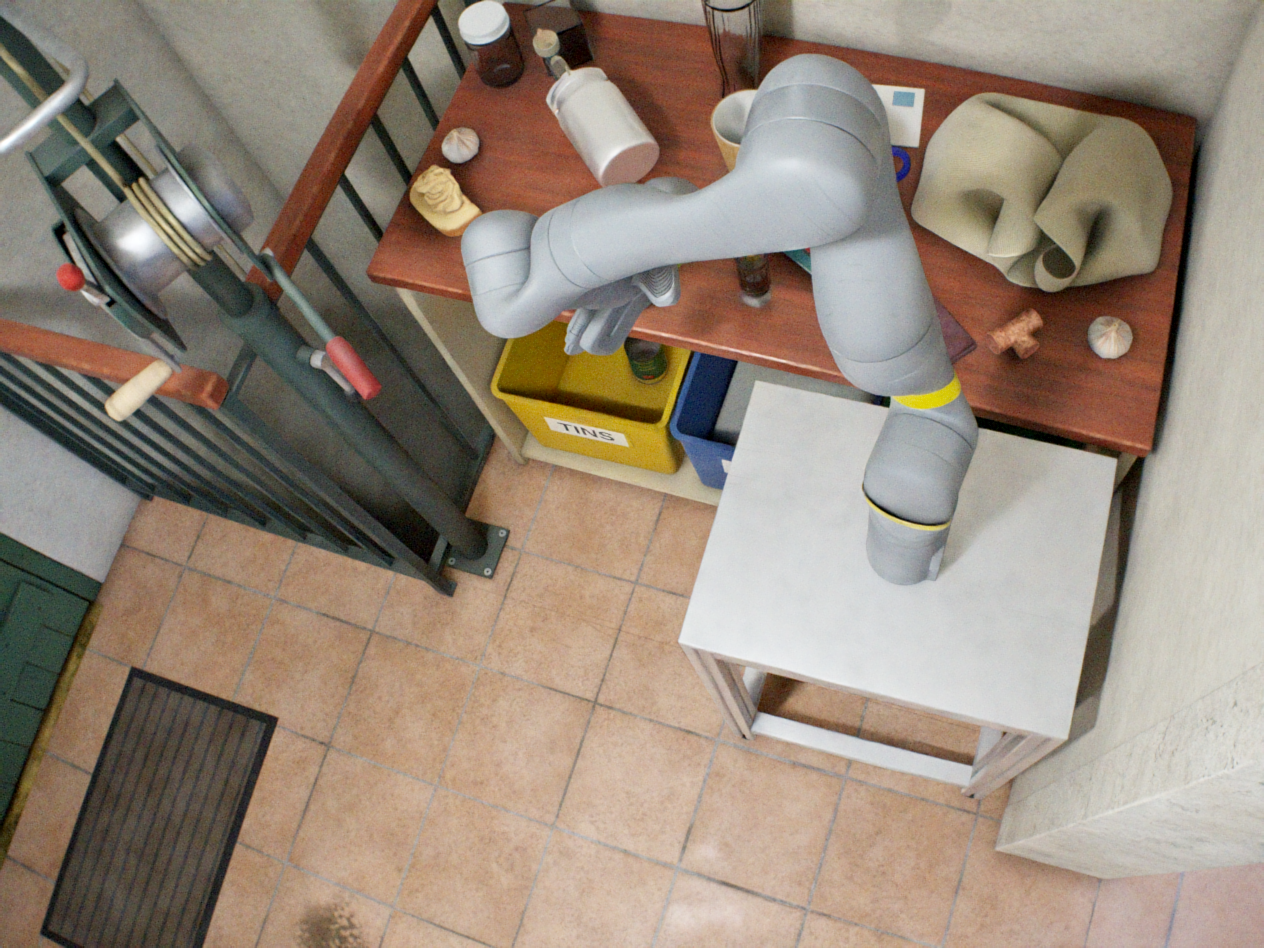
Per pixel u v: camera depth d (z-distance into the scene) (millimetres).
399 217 1562
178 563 2311
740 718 1768
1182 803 914
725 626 1296
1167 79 1413
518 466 2284
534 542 2218
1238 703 760
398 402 3468
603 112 1413
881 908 1882
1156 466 1338
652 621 2127
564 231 797
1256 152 1112
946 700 1231
